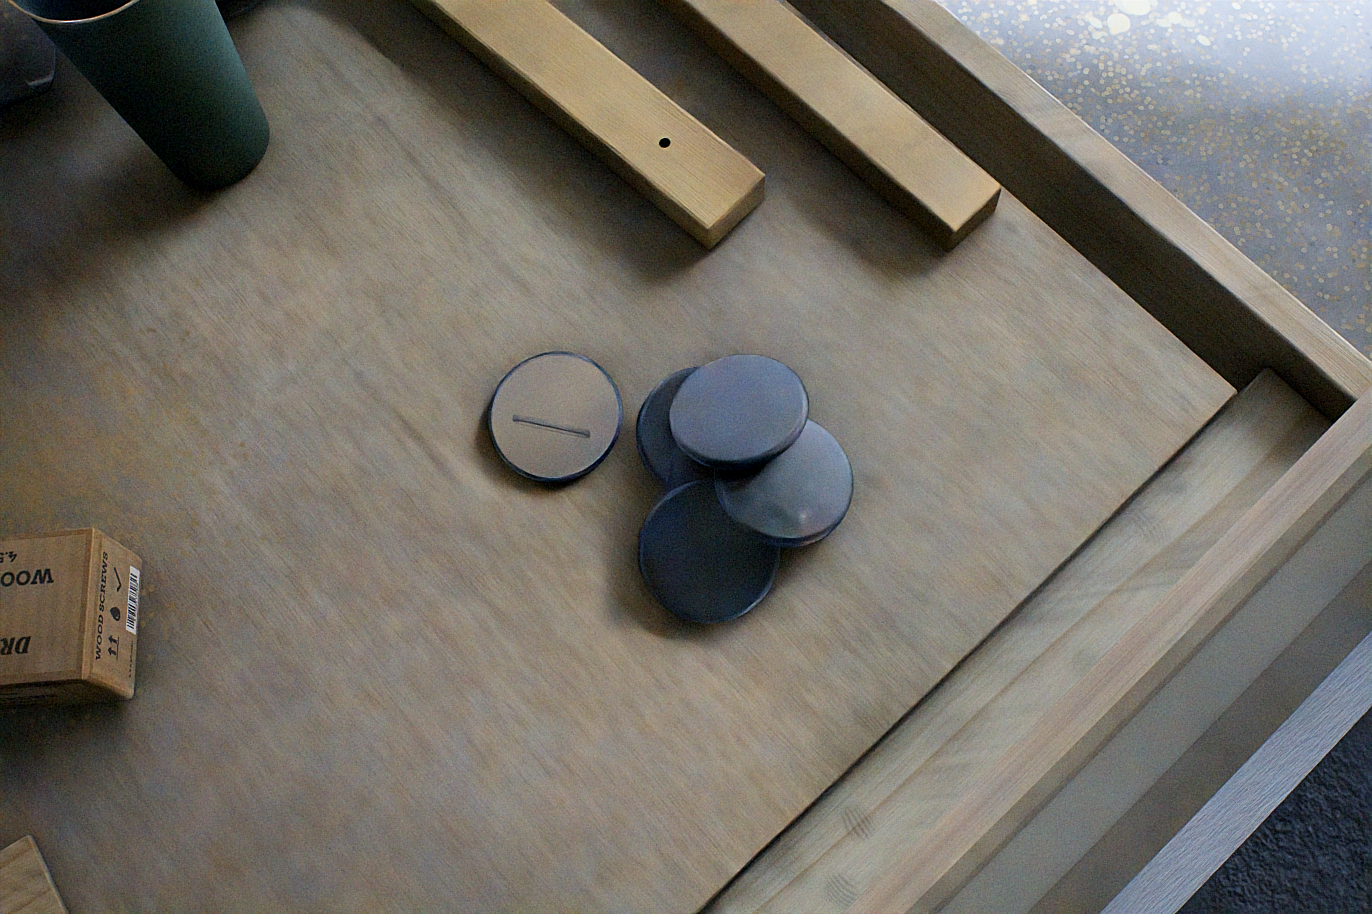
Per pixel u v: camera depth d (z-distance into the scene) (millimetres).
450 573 568
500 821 532
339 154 642
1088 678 133
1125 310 591
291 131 648
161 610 570
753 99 639
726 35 628
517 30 636
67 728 555
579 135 627
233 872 531
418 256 620
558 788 535
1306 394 584
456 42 660
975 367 586
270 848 533
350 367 603
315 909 524
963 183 594
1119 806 60
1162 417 573
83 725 555
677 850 524
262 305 617
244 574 573
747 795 530
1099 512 561
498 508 577
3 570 530
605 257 615
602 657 552
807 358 592
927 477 570
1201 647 62
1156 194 598
